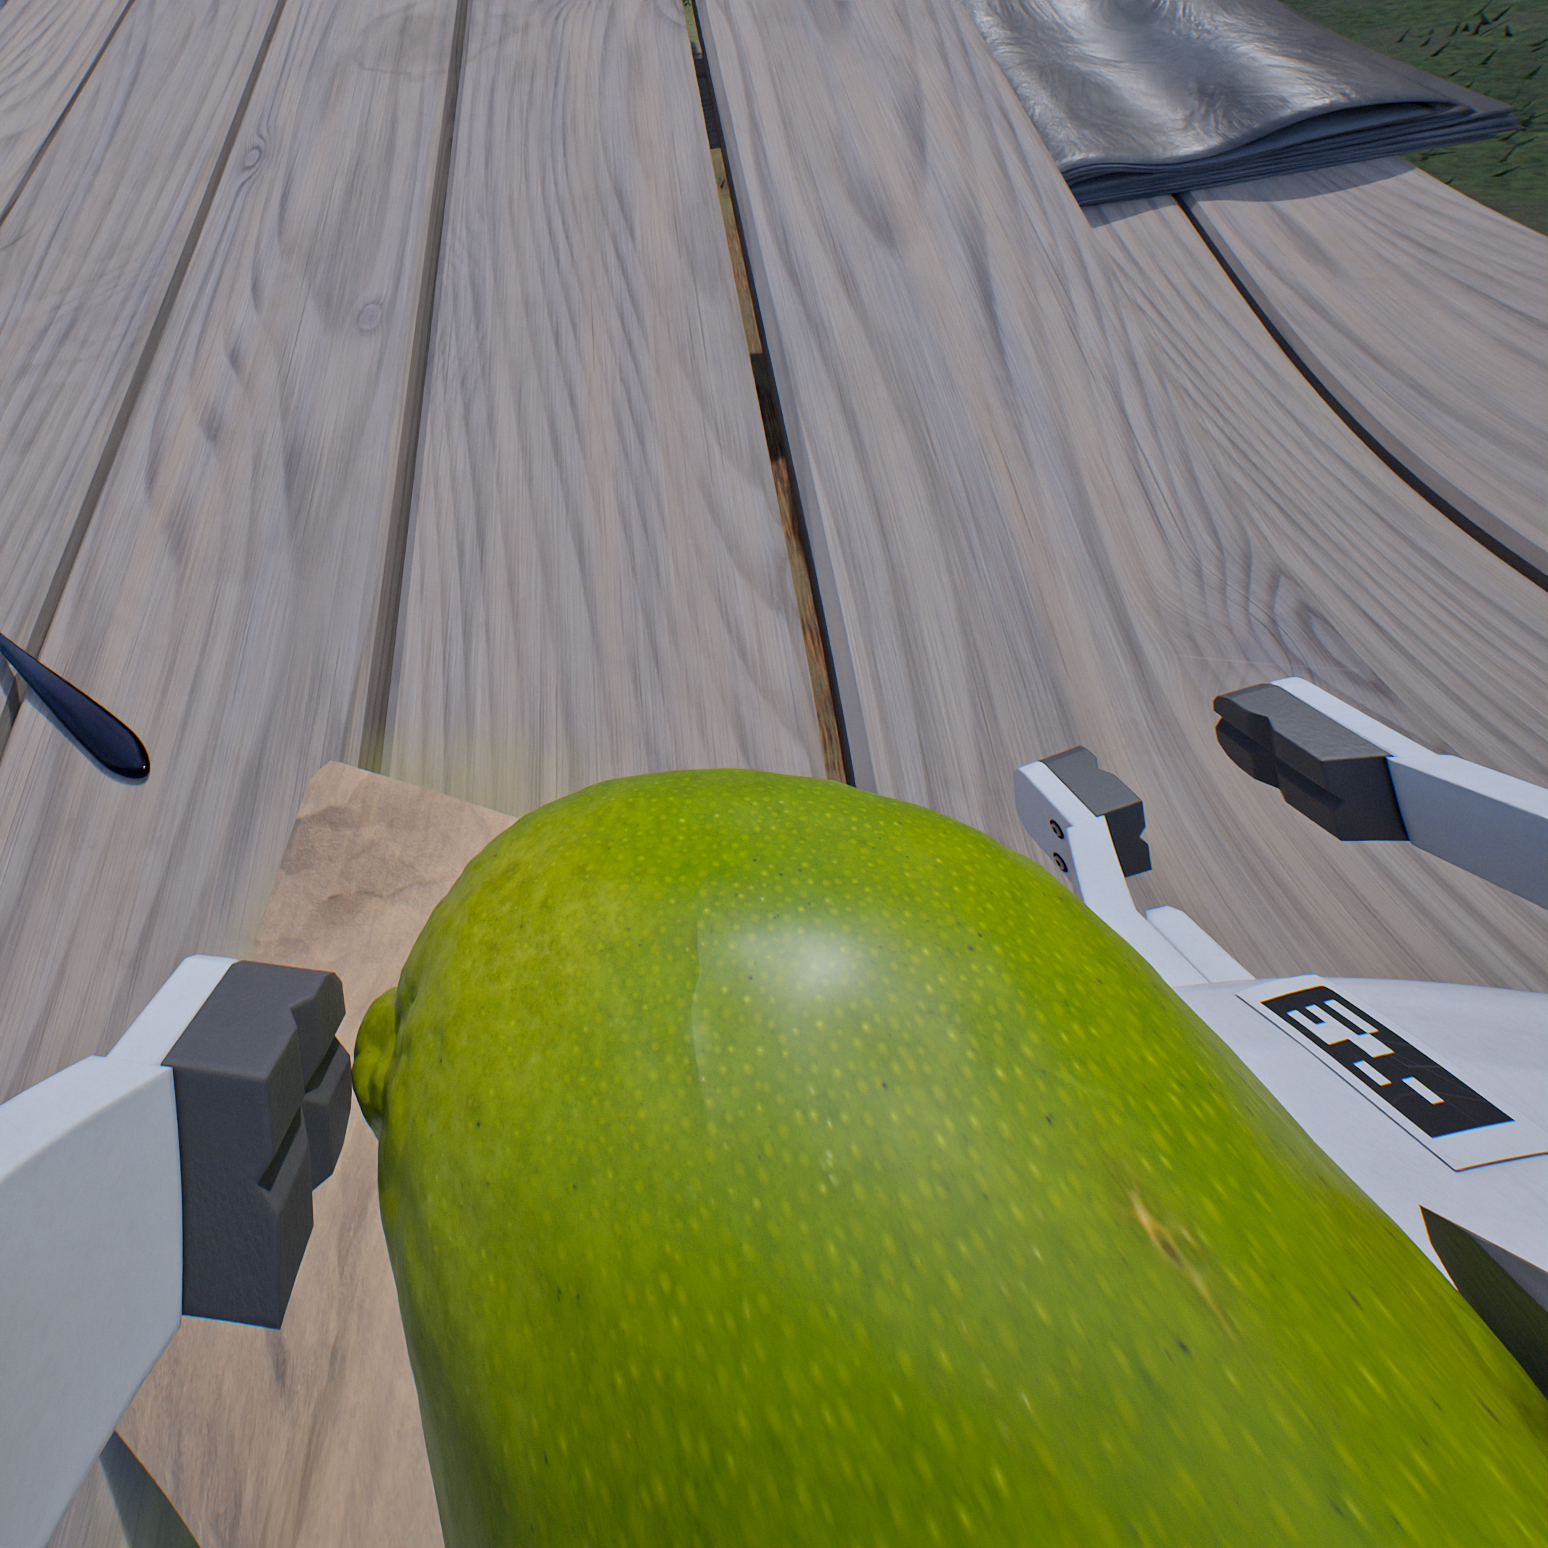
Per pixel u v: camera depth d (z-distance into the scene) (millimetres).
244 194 607
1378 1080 148
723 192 1624
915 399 385
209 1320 238
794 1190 60
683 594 353
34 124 747
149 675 386
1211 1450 58
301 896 300
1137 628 303
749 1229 60
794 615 341
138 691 382
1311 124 791
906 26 555
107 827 346
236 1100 80
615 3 654
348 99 656
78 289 582
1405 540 595
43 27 876
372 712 366
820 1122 62
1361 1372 62
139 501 451
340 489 425
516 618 363
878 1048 64
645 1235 62
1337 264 734
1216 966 164
